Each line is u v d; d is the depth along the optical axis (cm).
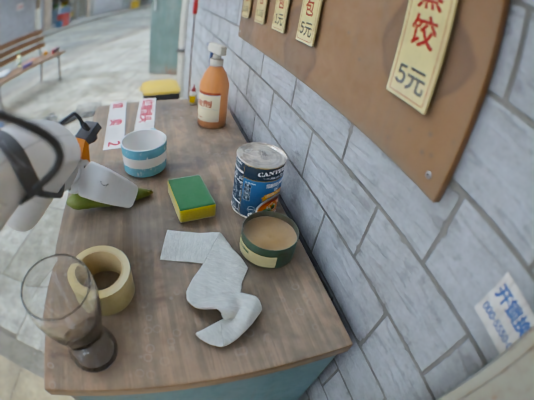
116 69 387.5
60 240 47.7
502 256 20.6
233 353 38.4
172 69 367.5
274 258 48.6
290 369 43.8
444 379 26.4
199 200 56.2
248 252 49.5
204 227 55.6
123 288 38.9
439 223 28.3
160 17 321.3
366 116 36.0
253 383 43.9
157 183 63.4
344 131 43.3
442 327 27.7
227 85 78.7
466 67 20.4
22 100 293.9
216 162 72.0
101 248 42.6
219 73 75.8
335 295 50.0
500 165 20.3
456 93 22.4
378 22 29.9
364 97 35.7
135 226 53.3
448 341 26.7
